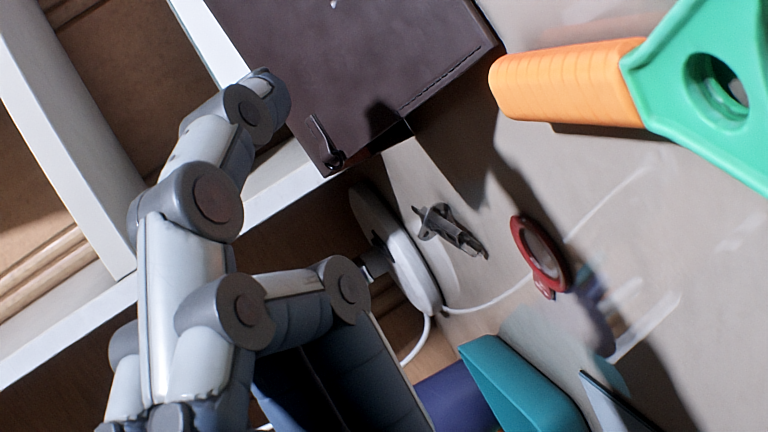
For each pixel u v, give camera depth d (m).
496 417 0.470
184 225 0.134
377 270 0.586
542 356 0.359
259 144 0.166
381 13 0.203
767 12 0.081
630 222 0.177
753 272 0.132
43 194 0.603
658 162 0.147
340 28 0.215
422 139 0.330
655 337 0.202
